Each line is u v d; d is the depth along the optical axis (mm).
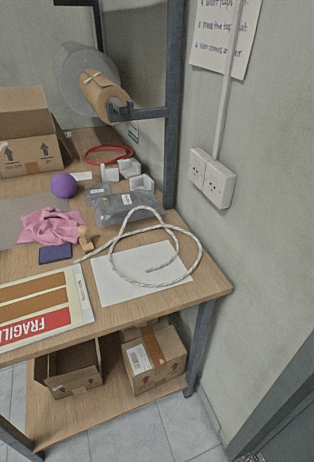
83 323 561
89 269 691
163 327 1078
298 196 413
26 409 975
